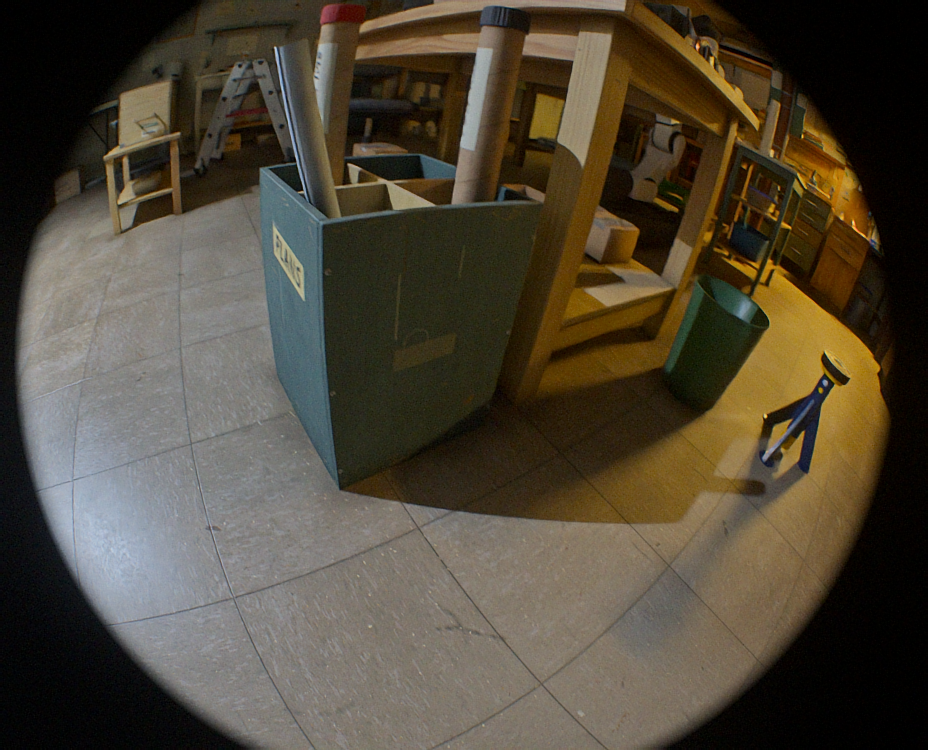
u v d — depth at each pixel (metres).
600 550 0.567
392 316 0.459
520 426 0.766
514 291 0.574
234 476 0.569
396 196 0.496
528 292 0.691
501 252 0.508
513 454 0.709
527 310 0.705
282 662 0.358
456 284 0.493
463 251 0.467
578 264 0.648
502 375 0.814
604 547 0.572
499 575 0.521
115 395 0.621
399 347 0.496
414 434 0.631
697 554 0.559
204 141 1.854
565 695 0.370
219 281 1.018
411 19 0.637
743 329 0.709
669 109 0.824
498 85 0.391
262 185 0.509
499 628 0.453
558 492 0.653
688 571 0.532
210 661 0.321
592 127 0.477
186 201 1.584
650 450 0.756
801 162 2.480
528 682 0.387
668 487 0.681
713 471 0.723
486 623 0.458
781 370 1.143
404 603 0.468
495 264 0.515
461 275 0.489
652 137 1.698
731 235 1.786
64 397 0.564
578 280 0.887
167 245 1.178
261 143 2.813
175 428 0.608
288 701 0.314
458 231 0.443
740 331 0.715
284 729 0.277
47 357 0.629
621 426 0.802
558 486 0.664
